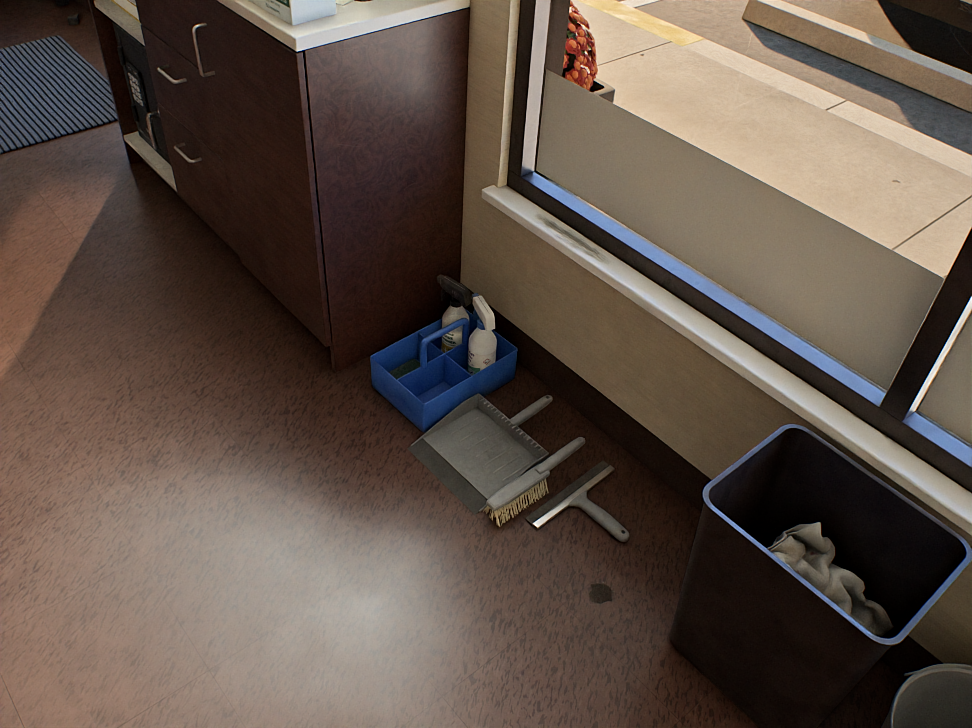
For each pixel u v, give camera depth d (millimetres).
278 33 1564
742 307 1588
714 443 1728
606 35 3830
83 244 2462
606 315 1828
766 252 1513
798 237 1446
